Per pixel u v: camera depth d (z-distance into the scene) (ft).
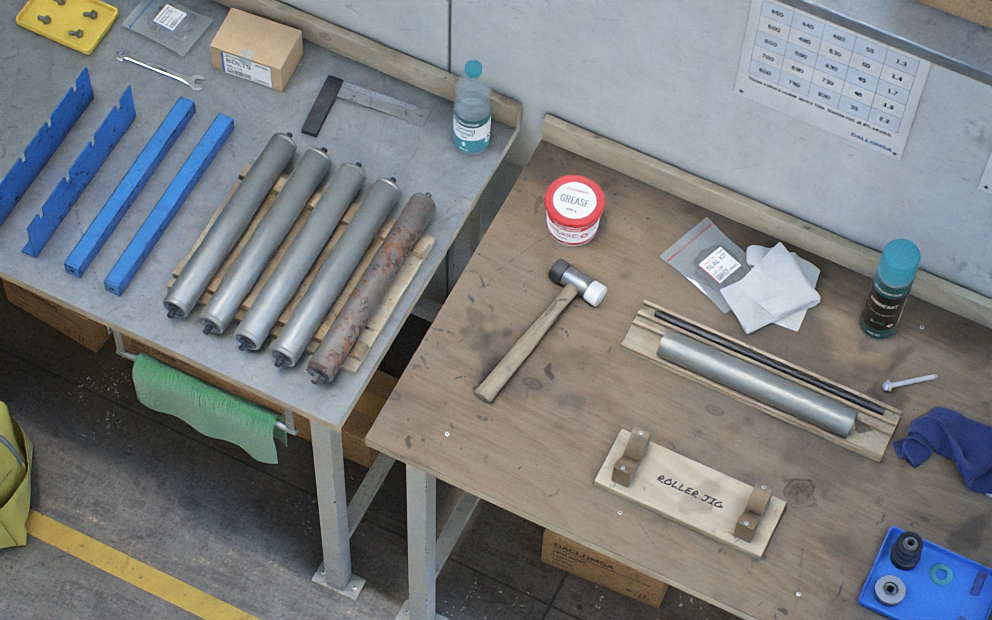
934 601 12.077
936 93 11.637
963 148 11.892
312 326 12.643
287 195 13.033
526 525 15.347
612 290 13.008
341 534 14.347
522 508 12.298
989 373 12.800
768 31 11.843
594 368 12.747
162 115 13.537
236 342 12.769
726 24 11.975
